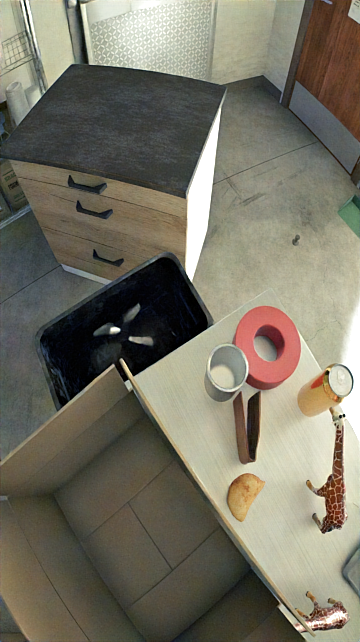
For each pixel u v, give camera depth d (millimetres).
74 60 1586
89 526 538
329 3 1482
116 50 1604
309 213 2022
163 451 600
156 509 563
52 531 450
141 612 484
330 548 546
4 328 1620
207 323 929
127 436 605
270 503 579
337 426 480
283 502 580
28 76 1480
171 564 527
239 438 594
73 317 925
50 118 1039
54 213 1276
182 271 962
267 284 1801
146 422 618
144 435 609
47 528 440
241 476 588
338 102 1952
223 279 1796
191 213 1114
